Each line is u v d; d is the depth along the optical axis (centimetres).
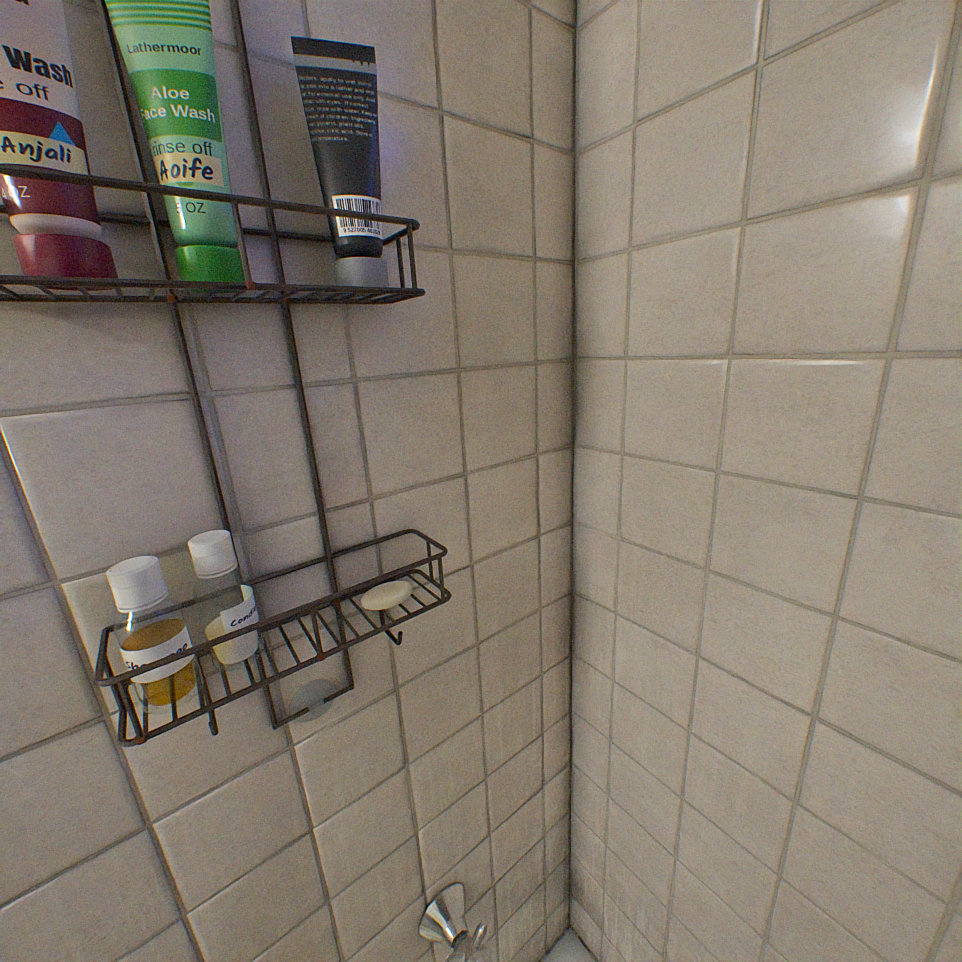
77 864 30.9
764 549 39.4
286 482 34.5
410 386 39.5
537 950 76.2
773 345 35.4
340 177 28.5
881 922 38.2
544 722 63.6
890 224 28.6
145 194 25.7
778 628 40.0
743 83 33.2
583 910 77.4
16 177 19.7
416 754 48.9
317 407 34.8
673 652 49.9
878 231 29.1
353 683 41.4
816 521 35.7
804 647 38.5
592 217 46.1
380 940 51.3
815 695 38.8
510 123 40.5
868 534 33.1
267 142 29.3
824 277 31.9
